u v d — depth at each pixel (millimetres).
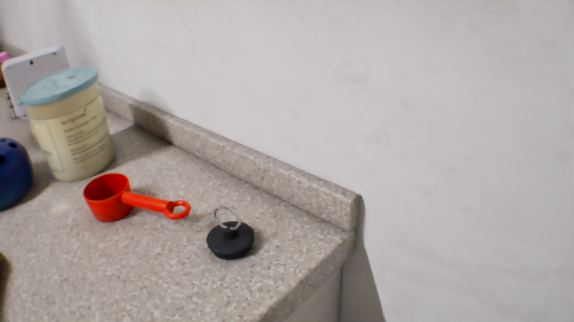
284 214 414
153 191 461
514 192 264
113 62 627
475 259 313
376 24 286
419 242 349
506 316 310
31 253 369
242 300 320
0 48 1391
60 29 763
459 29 244
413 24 266
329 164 386
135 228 404
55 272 347
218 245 360
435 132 292
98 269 352
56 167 474
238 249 355
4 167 425
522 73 226
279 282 335
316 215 404
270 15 353
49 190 472
